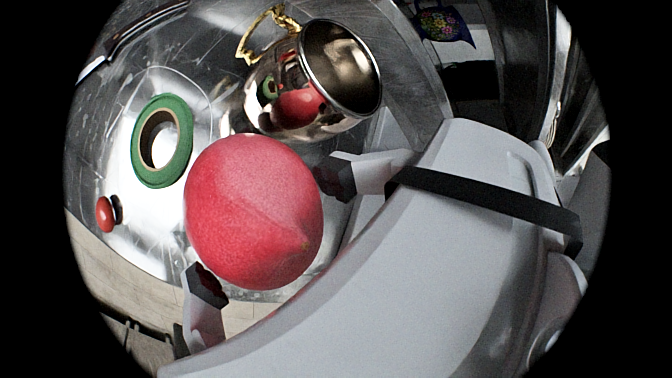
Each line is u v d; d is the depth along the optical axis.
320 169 0.083
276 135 0.118
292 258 0.058
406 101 0.355
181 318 0.335
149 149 0.067
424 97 0.322
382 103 0.320
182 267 0.080
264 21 0.137
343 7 0.167
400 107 0.382
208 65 0.102
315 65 0.154
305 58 0.071
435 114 0.361
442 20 0.178
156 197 0.072
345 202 0.084
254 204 0.054
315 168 0.086
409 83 0.300
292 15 0.166
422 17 0.205
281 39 0.077
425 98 0.324
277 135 0.117
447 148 0.054
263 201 0.056
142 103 0.050
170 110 0.067
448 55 1.053
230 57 0.118
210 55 0.100
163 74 0.063
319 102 0.087
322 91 0.079
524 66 0.117
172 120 0.080
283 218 0.055
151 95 0.058
